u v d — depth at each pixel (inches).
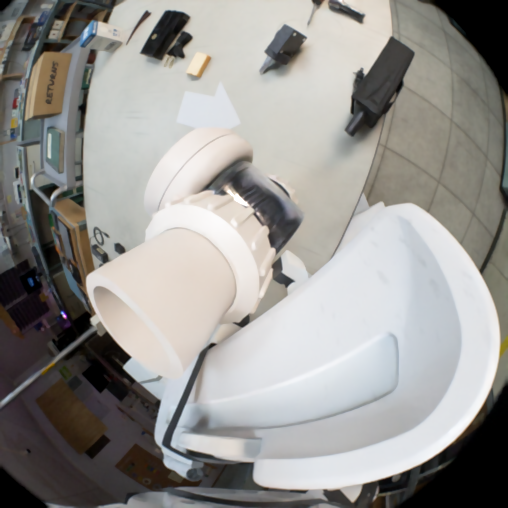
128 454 56.85
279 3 6.25
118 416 78.49
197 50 10.40
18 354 63.99
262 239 4.15
